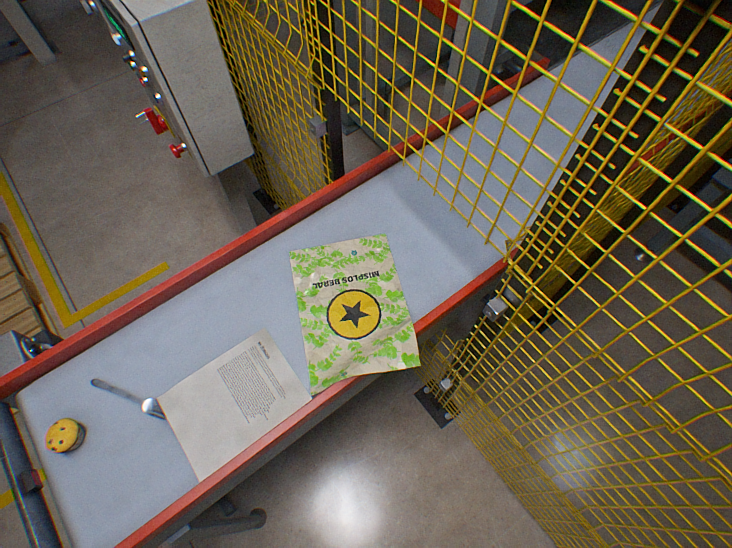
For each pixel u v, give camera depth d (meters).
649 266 0.559
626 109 0.483
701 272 2.191
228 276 1.141
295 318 1.086
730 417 1.869
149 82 1.103
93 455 0.941
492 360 1.986
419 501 1.724
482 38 1.445
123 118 2.696
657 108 0.455
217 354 1.044
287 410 0.983
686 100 0.757
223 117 1.146
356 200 1.253
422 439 1.831
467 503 1.721
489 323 1.032
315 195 1.205
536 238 0.719
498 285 0.905
